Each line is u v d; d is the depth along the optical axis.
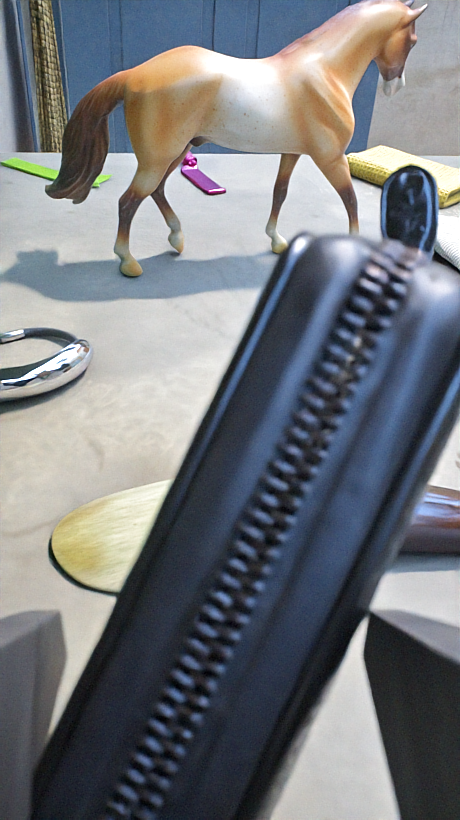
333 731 0.211
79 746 0.090
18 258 0.444
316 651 0.086
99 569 0.246
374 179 0.582
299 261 0.091
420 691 0.082
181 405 0.333
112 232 0.483
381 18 0.384
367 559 0.085
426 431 0.085
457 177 0.569
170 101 0.365
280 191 0.439
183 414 0.328
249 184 0.572
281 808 0.192
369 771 0.202
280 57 0.382
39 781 0.092
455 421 0.093
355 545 0.085
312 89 0.382
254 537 0.086
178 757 0.085
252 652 0.086
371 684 0.108
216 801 0.085
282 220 0.517
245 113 0.375
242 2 1.657
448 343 0.085
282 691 0.085
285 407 0.088
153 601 0.089
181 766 0.086
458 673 0.069
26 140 0.928
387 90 0.422
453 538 0.259
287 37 1.722
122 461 0.300
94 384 0.342
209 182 0.561
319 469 0.086
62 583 0.248
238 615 0.086
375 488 0.085
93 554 0.249
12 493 0.281
